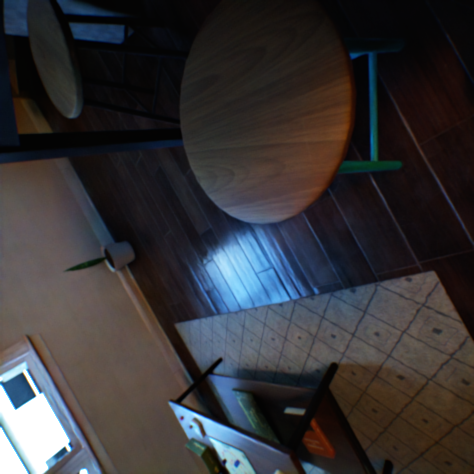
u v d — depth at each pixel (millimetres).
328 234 834
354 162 447
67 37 619
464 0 460
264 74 316
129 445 1876
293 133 320
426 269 677
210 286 1457
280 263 1026
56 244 2025
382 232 717
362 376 955
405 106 578
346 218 773
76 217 2186
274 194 374
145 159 1411
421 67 537
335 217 795
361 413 1031
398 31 539
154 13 971
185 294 1714
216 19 328
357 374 968
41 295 1856
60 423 1744
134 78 1205
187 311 1797
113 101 1408
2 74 293
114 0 916
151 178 1444
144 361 2133
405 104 577
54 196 2134
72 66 646
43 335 1787
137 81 1198
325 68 267
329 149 296
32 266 1881
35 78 2077
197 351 1941
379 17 551
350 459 960
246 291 1248
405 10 520
